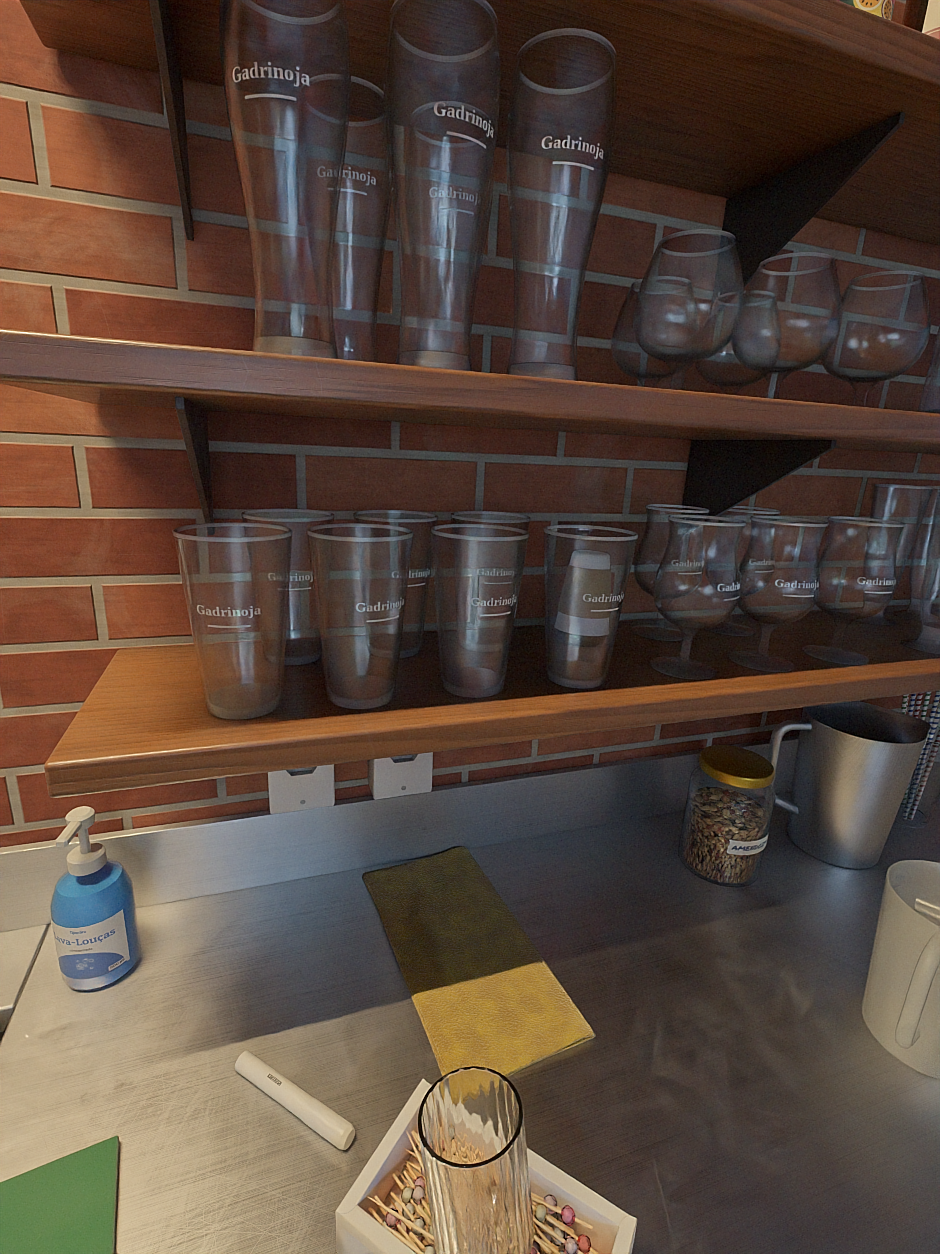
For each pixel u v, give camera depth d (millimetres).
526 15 421
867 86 481
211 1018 575
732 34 430
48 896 666
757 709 604
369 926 693
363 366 396
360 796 773
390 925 689
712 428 497
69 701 630
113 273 541
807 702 625
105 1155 454
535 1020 583
